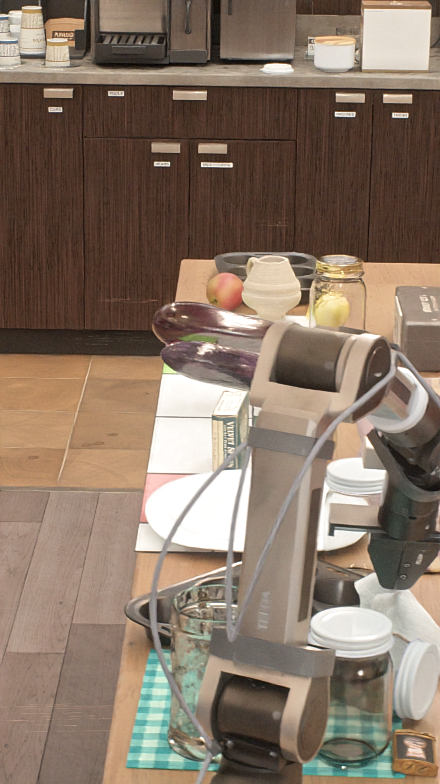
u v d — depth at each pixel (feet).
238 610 5.256
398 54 19.603
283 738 5.171
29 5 21.252
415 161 19.694
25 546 15.591
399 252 19.974
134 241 19.990
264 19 19.853
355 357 5.179
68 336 20.540
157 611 6.855
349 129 19.611
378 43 19.569
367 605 6.697
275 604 5.194
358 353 5.181
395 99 19.402
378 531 6.343
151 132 19.656
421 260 19.994
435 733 6.147
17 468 17.291
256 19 19.855
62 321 20.254
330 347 5.227
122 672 6.534
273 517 5.173
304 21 21.311
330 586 7.033
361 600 6.712
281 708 5.189
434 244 19.942
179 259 20.037
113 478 17.083
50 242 20.009
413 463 5.980
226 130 19.636
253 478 5.191
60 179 19.815
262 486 5.180
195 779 5.849
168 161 19.740
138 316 20.224
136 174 19.785
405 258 19.991
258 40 19.917
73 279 20.120
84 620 14.263
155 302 20.176
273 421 5.155
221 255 11.618
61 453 17.679
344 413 5.116
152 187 19.822
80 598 14.636
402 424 5.738
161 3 20.201
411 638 6.525
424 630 6.530
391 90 19.488
